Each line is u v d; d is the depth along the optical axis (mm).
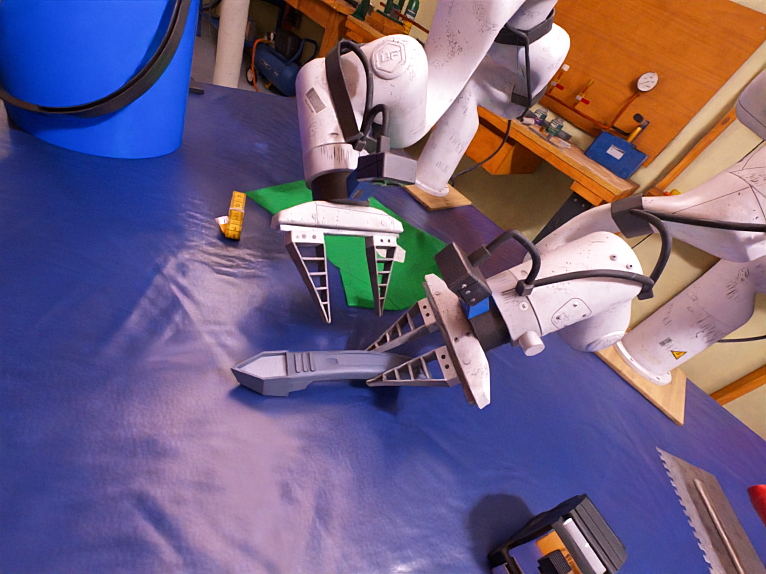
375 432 364
